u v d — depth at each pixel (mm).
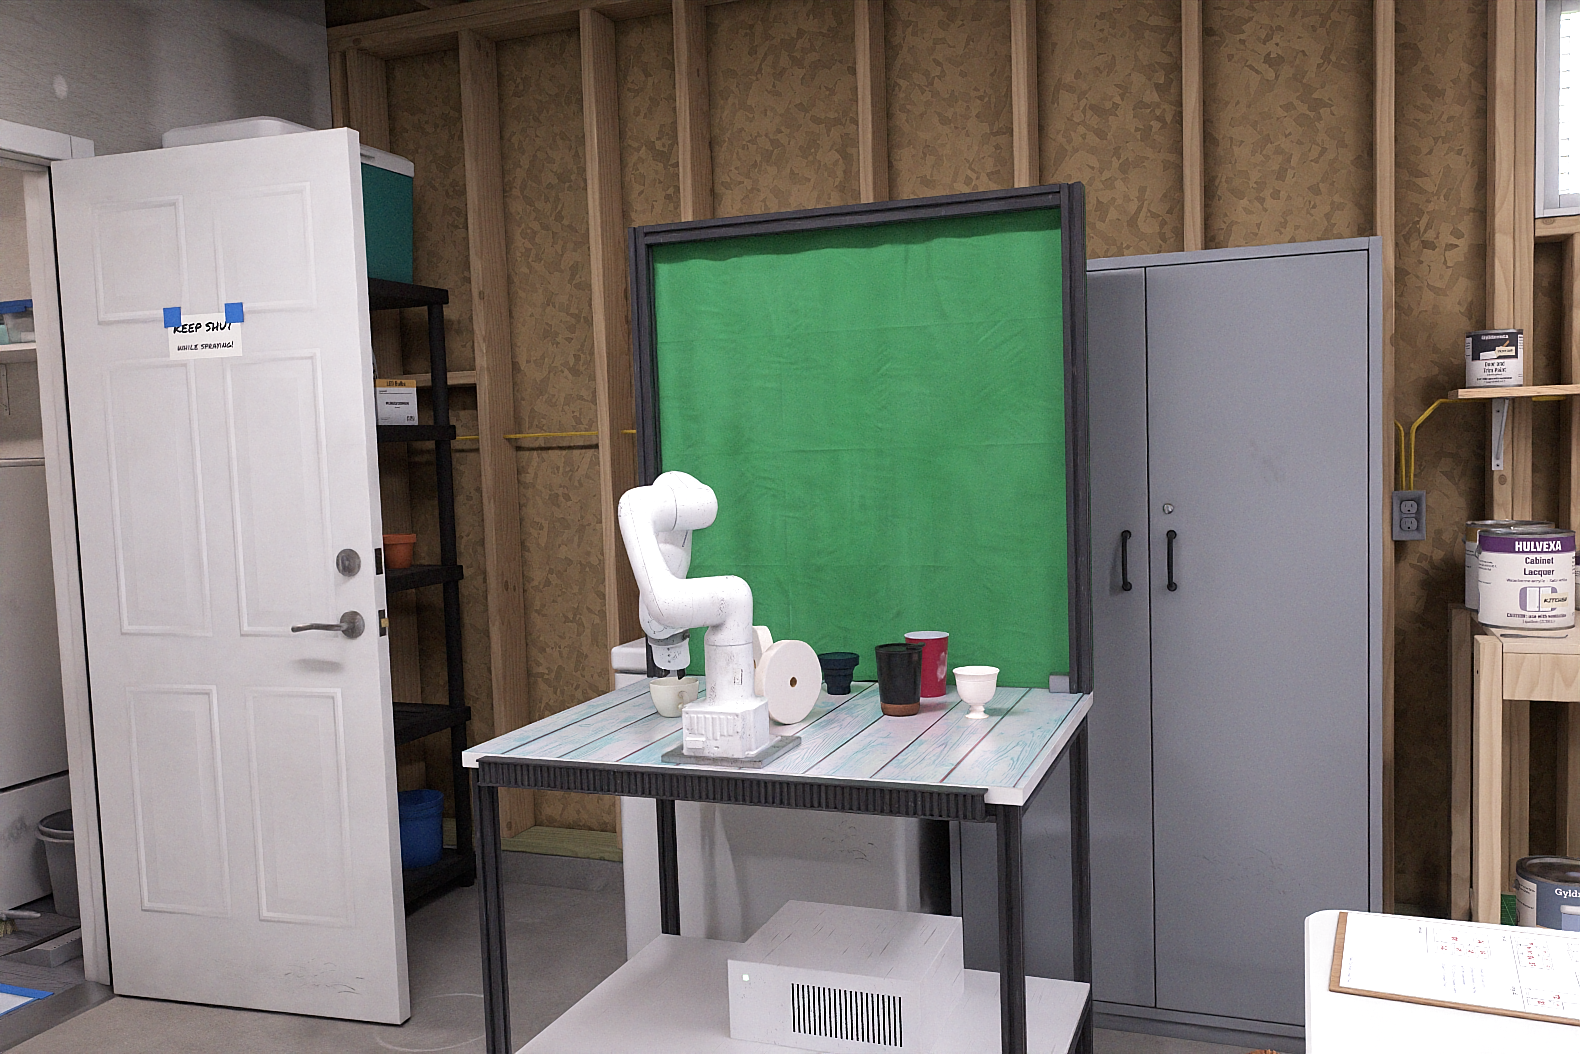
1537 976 1329
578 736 2301
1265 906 2696
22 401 4518
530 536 3976
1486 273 2977
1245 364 2623
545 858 3891
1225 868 2719
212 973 3104
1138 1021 2821
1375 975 1345
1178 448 2684
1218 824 2717
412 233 3723
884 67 3446
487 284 3831
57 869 3760
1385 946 1418
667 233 2759
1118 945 2815
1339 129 3070
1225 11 3139
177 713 3066
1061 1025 2378
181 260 2959
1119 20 3229
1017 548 2591
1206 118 3175
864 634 2730
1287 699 2647
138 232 2985
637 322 2792
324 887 2989
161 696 3079
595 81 3626
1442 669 3086
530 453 3952
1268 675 2656
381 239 3588
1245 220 3162
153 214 2973
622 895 3796
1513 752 2919
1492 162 2877
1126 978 2814
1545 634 2476
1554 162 2860
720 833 3029
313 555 2927
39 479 3916
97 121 3176
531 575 3987
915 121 3437
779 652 2311
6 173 4456
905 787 1907
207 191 2929
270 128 3185
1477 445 3020
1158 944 2783
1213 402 2651
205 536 3006
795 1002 2318
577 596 3933
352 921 2977
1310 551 2608
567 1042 2378
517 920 3624
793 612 2779
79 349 3064
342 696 2938
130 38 3267
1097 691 2786
